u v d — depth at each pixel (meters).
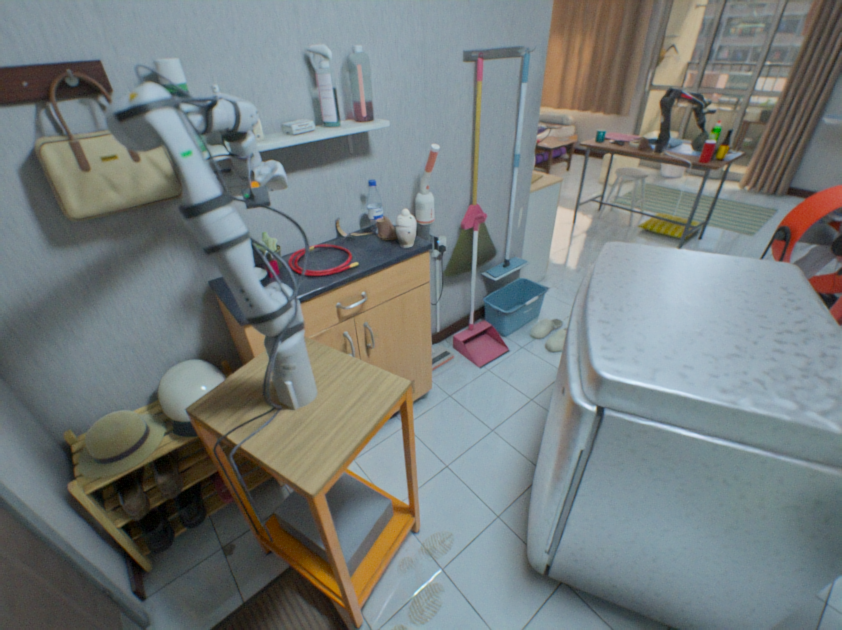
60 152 0.991
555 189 2.652
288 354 0.944
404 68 1.583
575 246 3.501
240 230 0.800
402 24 1.501
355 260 1.517
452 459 1.819
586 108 5.493
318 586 1.301
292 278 0.902
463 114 1.869
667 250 1.317
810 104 3.770
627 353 0.918
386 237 1.639
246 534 1.579
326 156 1.536
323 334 1.473
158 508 1.514
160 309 1.392
